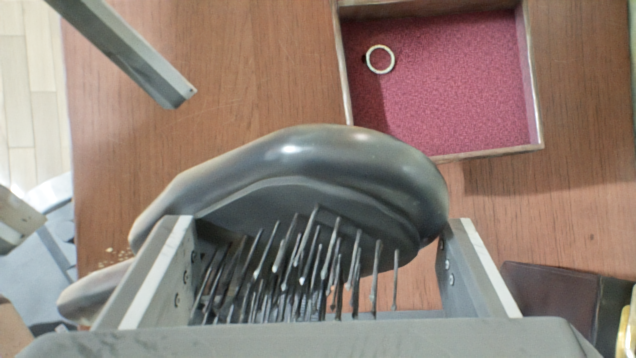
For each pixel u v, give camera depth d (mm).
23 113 1263
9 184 1256
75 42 434
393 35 394
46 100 1270
